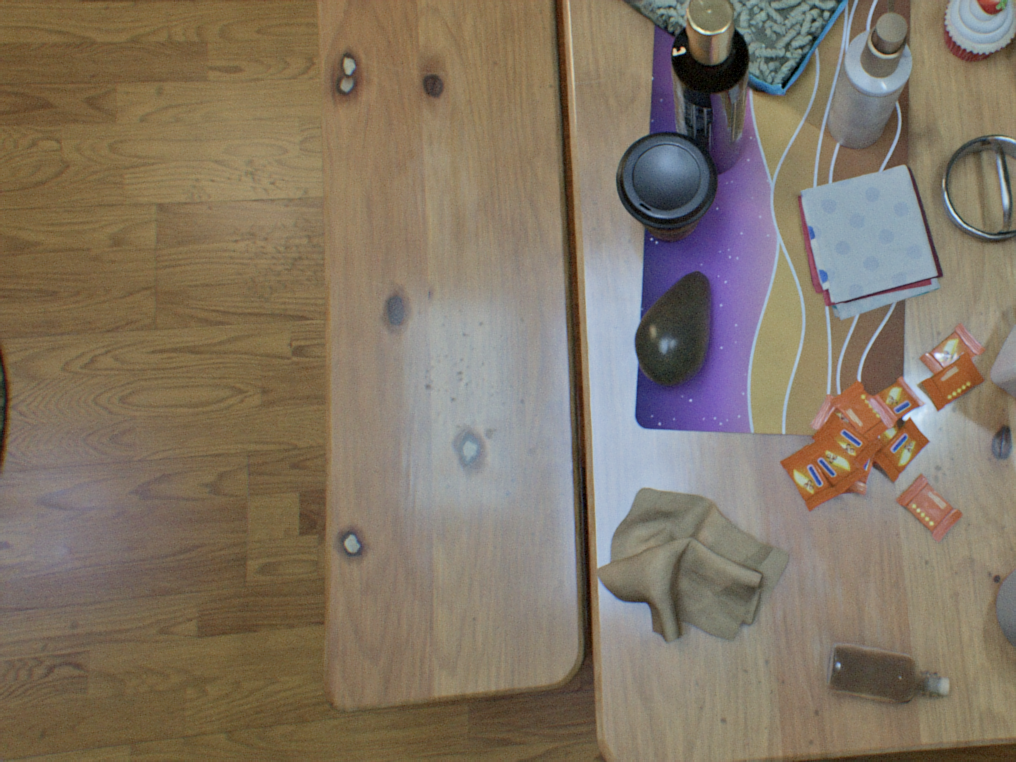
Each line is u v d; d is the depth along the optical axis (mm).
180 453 1708
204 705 1652
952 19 1045
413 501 1277
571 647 1260
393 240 1326
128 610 1668
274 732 1651
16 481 1690
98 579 1673
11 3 1808
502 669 1252
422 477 1282
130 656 1658
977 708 984
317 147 1798
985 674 989
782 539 998
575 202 1041
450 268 1324
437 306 1316
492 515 1279
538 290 1326
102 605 1668
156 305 1742
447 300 1317
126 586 1673
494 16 1379
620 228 1037
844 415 990
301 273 1763
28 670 1649
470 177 1344
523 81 1368
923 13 1090
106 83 1795
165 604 1672
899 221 1033
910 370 1030
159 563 1681
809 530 1001
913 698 982
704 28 764
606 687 969
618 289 1027
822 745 971
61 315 1733
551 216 1342
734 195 1046
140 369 1725
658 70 1062
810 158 1057
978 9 1026
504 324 1316
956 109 1076
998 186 1065
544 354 1313
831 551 999
